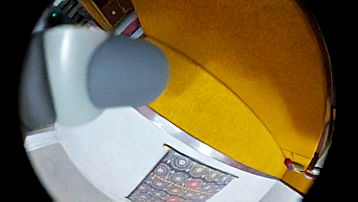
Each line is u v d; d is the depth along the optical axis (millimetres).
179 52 699
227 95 685
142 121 764
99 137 736
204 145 686
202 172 740
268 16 97
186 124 667
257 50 241
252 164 681
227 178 747
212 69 625
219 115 677
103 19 429
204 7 224
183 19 343
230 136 676
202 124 670
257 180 795
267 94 380
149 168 750
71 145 693
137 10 394
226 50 375
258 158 685
